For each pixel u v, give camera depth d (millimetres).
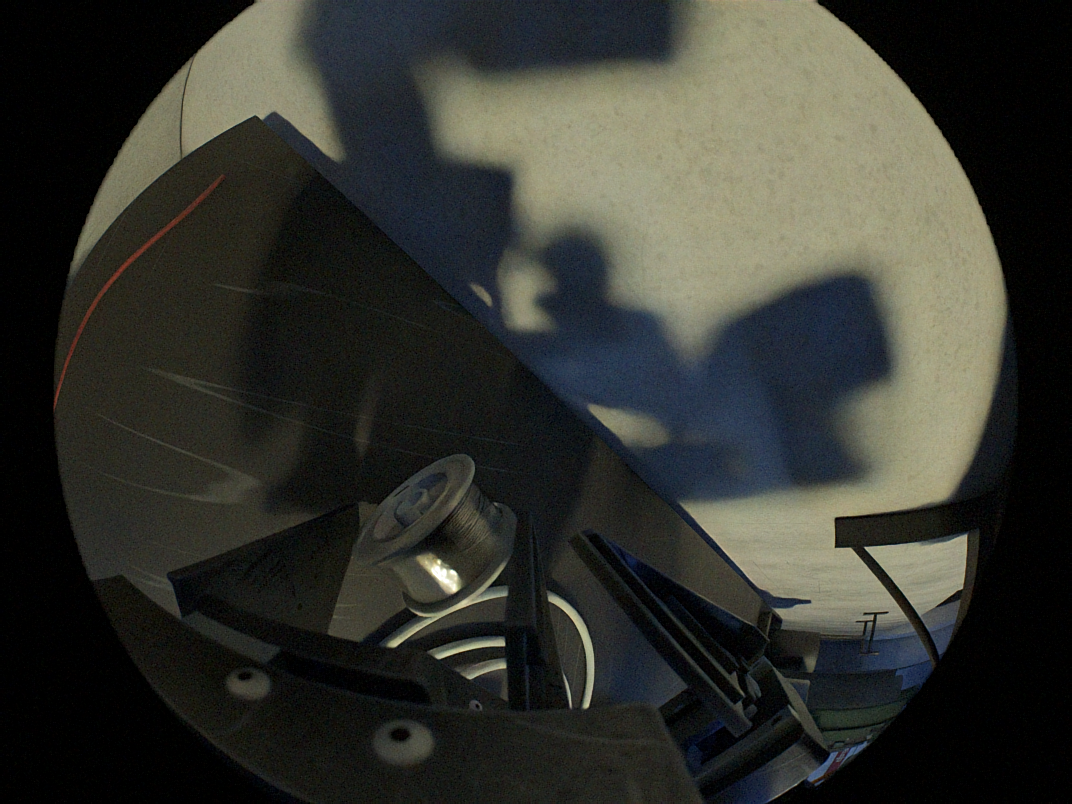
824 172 69
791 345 128
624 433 249
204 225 85
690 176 94
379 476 126
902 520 168
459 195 136
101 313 51
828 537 257
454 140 113
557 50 73
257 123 97
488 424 168
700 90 69
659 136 87
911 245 65
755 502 256
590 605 194
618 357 185
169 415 74
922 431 115
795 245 94
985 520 82
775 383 149
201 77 76
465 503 98
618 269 139
